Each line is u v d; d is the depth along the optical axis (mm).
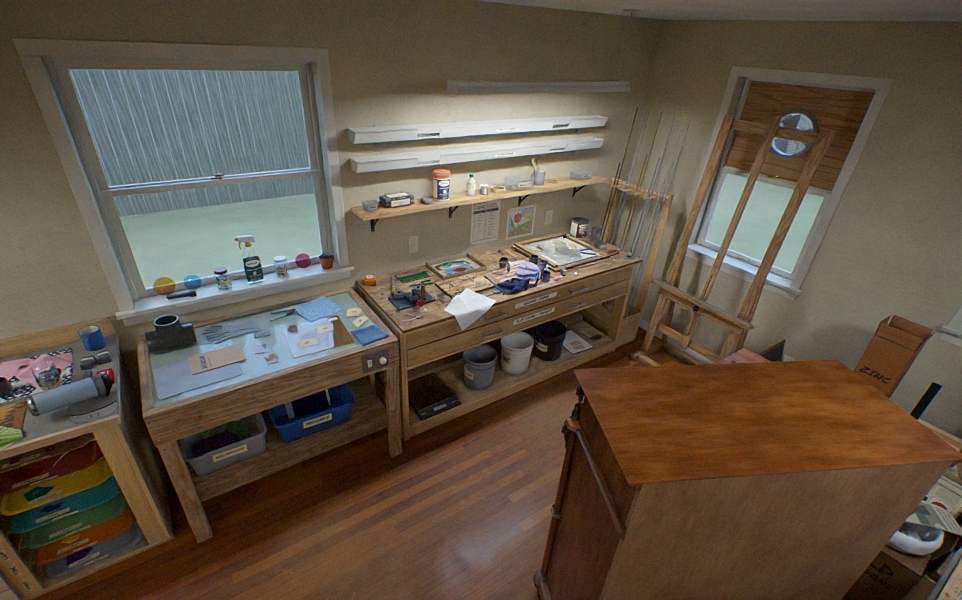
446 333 2752
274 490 2620
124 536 2223
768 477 1249
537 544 2416
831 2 1753
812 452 1310
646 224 4010
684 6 2265
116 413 1849
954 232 2441
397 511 2543
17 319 2095
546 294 3112
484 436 3051
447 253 3294
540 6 2804
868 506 1383
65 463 1921
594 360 3842
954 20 2205
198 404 1999
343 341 2433
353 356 2347
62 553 2031
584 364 3787
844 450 1322
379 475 2743
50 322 2169
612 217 4152
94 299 2226
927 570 2098
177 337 2258
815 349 3139
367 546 2362
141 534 2217
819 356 3129
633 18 3287
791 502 1323
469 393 3223
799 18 2610
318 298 2790
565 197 3706
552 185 3367
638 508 1249
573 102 3322
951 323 2528
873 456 1308
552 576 2038
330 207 2722
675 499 1248
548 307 3186
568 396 3436
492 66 2845
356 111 2515
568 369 3683
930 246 2532
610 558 1411
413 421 2965
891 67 2485
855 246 2812
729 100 3189
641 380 1554
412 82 2614
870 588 2146
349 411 2743
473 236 3351
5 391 1884
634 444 1303
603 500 1456
